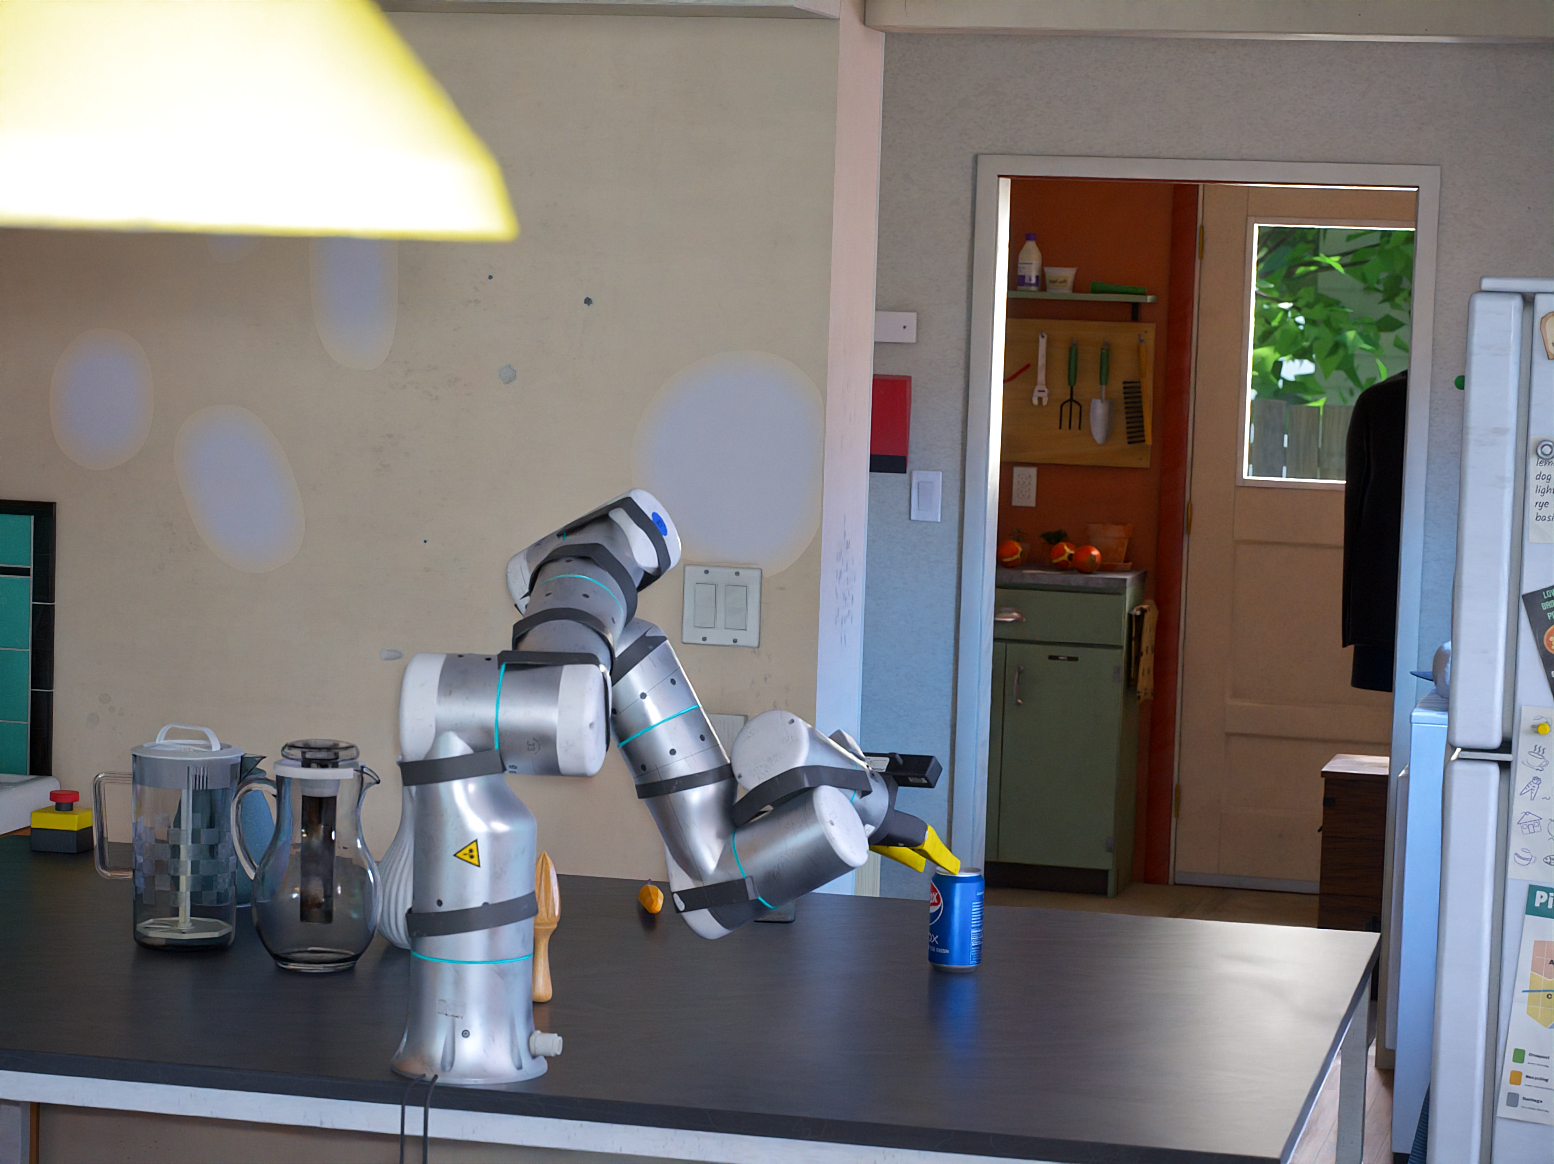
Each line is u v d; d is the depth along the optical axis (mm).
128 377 5652
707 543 5442
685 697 4174
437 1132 3794
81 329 5666
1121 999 4348
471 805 3787
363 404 5561
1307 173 8276
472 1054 3798
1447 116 8202
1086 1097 3825
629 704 4157
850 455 5540
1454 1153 4489
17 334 5693
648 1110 3731
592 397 5470
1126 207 10705
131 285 5640
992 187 8456
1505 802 4452
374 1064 3867
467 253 5502
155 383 5642
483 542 5529
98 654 5699
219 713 5656
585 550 4022
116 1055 3869
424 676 3795
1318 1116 7881
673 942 4615
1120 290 10619
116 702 5698
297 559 5606
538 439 5496
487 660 3810
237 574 5632
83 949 4441
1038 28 5408
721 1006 4228
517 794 5546
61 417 5685
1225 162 8320
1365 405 9102
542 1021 4113
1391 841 8340
